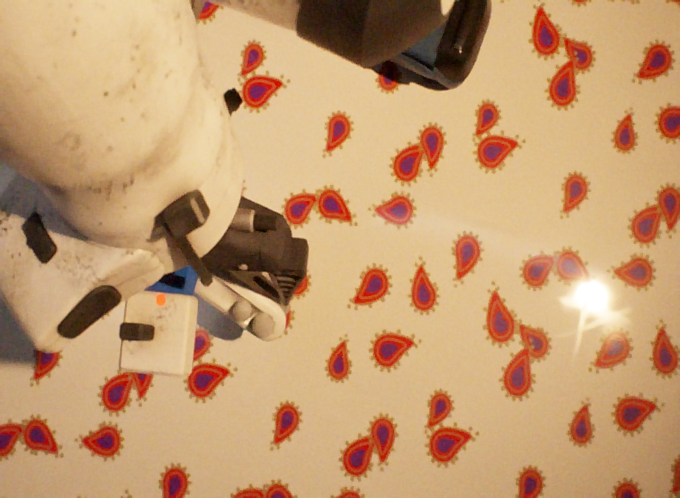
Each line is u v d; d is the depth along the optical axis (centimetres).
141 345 31.3
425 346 53.0
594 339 53.0
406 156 54.0
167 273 32.5
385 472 52.4
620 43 54.6
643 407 52.6
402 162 54.0
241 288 45.7
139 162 21.5
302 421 52.7
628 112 54.2
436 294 53.3
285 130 54.2
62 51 16.4
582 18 54.7
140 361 31.2
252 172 54.0
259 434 52.6
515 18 54.7
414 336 53.1
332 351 53.0
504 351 53.0
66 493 52.4
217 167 26.4
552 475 52.3
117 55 17.8
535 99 54.3
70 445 52.6
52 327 26.9
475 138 54.1
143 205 24.1
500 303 53.2
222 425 52.7
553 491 52.2
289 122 54.2
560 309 53.2
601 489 52.2
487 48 54.6
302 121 54.2
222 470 52.4
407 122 54.2
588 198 53.7
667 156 53.9
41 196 27.6
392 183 53.9
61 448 52.6
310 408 52.7
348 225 53.7
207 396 52.8
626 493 52.2
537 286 53.3
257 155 54.1
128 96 19.0
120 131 19.7
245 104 54.4
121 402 52.8
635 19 54.7
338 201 53.8
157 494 52.3
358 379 52.9
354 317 53.2
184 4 21.0
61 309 26.7
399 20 21.3
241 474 52.4
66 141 18.9
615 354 52.9
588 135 54.1
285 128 54.2
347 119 54.2
